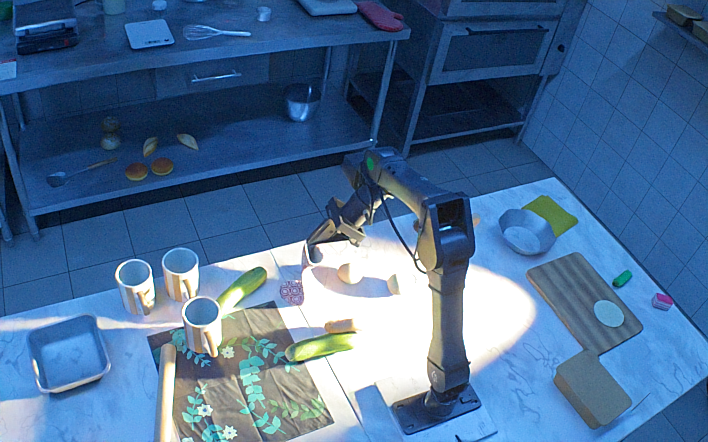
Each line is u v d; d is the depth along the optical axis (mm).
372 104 3179
